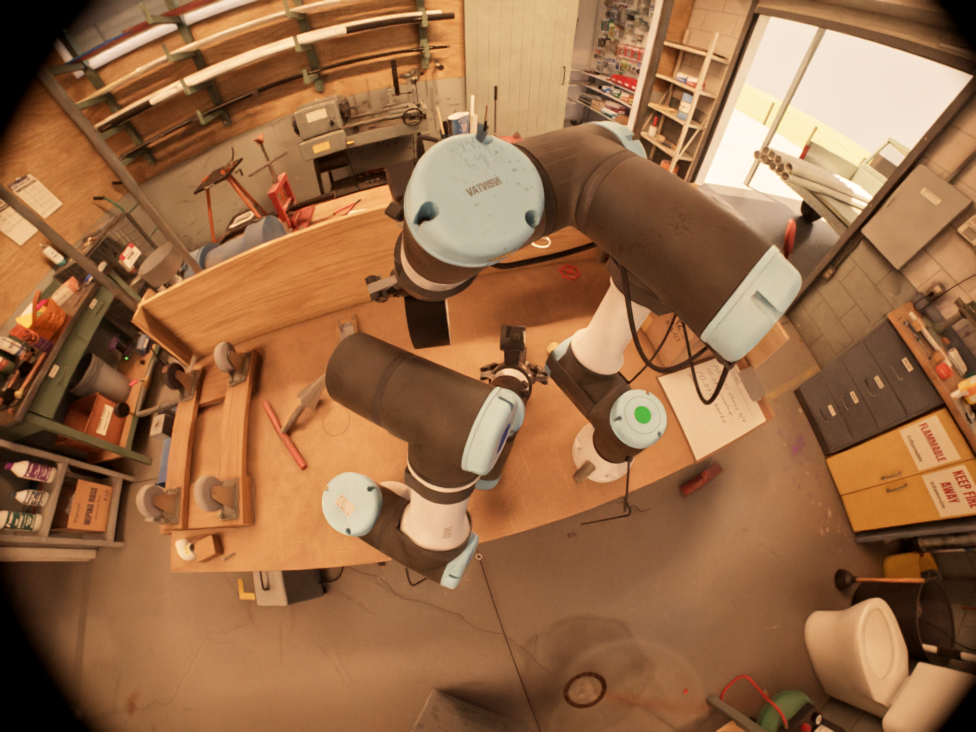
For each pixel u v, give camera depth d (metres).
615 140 0.155
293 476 0.549
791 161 2.013
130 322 1.467
